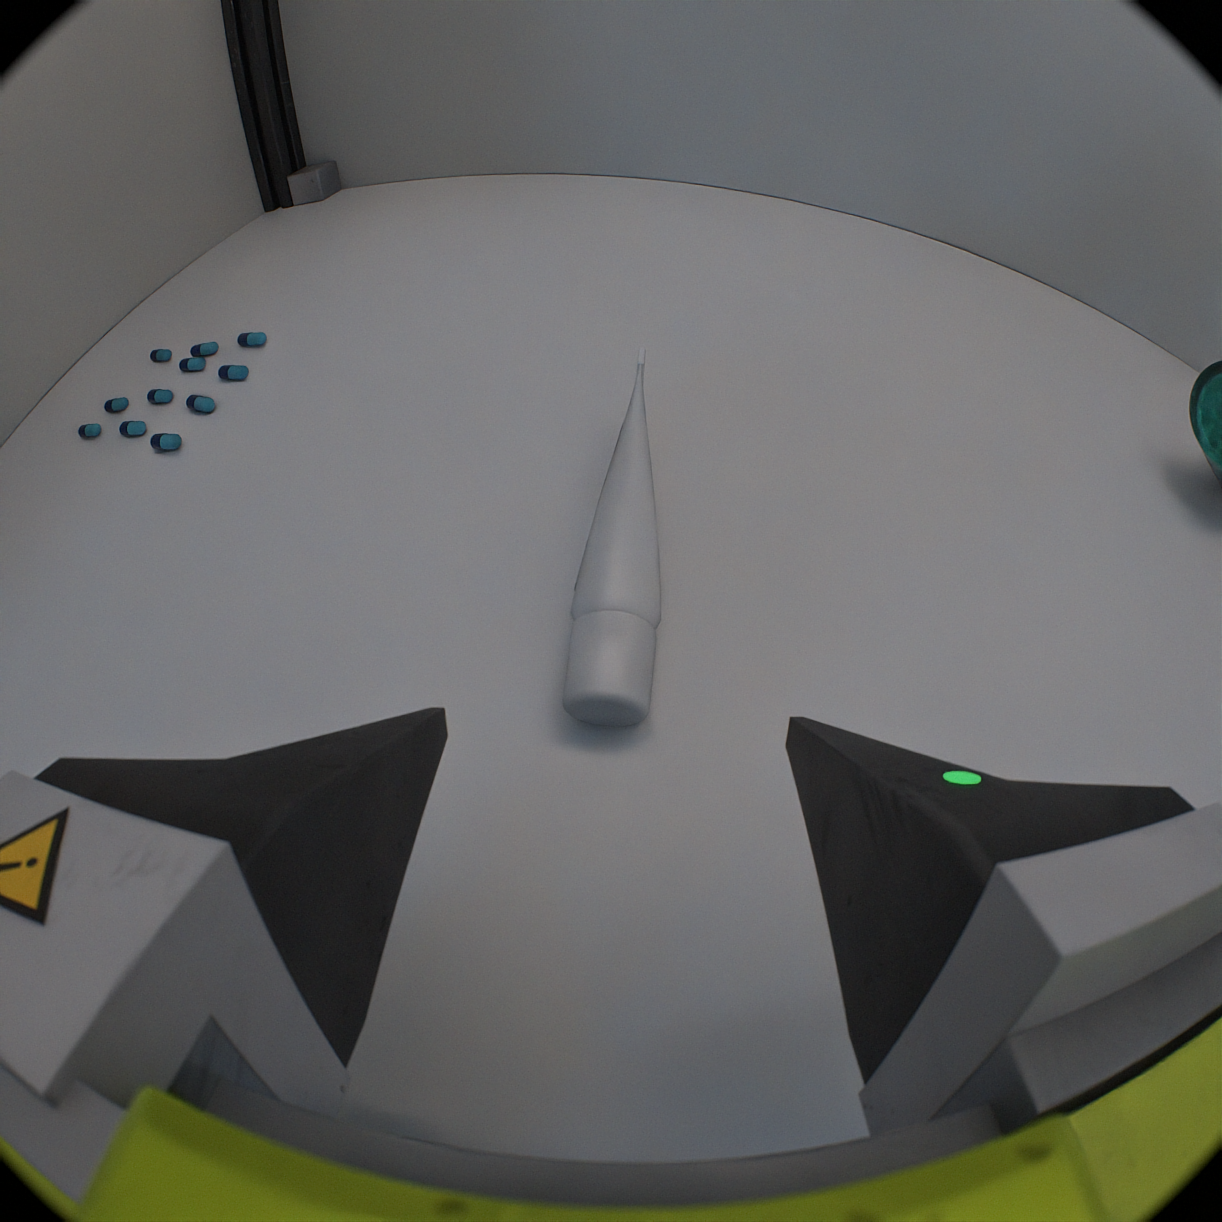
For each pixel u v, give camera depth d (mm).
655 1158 84
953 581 168
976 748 137
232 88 286
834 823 73
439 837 125
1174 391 290
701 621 158
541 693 146
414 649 152
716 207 358
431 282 275
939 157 310
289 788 52
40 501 191
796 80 294
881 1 208
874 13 220
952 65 234
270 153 358
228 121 308
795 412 211
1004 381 243
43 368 245
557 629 156
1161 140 183
